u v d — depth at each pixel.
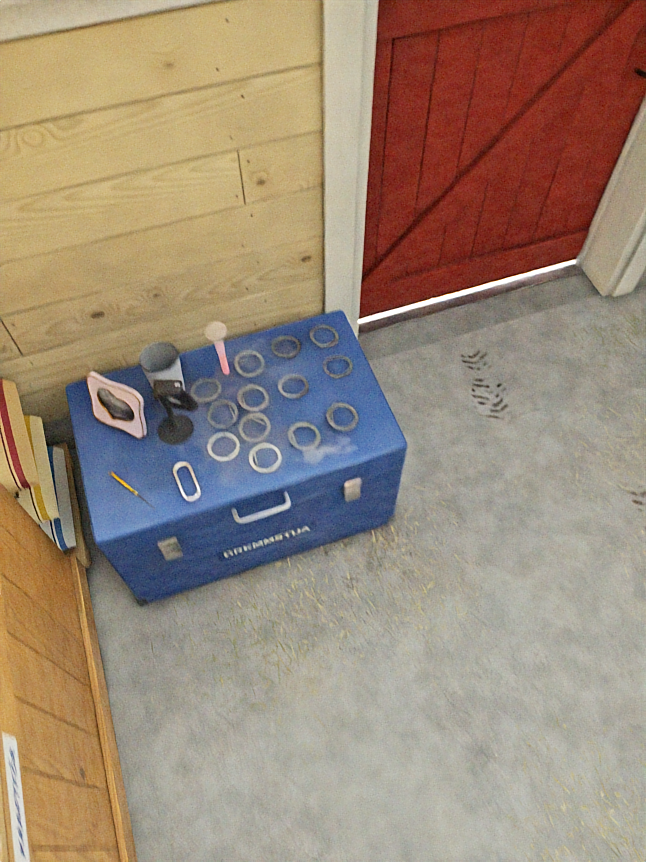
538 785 1.593
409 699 1.694
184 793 1.591
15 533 1.345
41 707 1.197
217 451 1.558
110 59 1.189
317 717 1.673
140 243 1.531
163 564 1.637
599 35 1.678
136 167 1.374
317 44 1.291
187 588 1.812
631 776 1.601
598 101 1.869
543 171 2.020
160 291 1.669
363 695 1.699
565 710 1.677
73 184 1.358
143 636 1.779
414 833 1.545
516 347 2.260
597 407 2.135
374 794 1.586
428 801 1.578
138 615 1.808
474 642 1.764
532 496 1.978
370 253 2.059
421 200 1.950
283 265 1.736
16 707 1.085
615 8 1.647
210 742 1.647
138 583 1.679
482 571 1.863
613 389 2.170
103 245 1.502
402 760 1.623
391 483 1.698
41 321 1.620
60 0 1.077
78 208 1.406
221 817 1.565
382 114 1.671
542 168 2.009
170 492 1.505
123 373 1.674
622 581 1.845
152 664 1.742
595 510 1.954
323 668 1.734
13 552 1.299
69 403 1.630
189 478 1.522
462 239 2.147
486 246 2.215
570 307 2.348
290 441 1.550
